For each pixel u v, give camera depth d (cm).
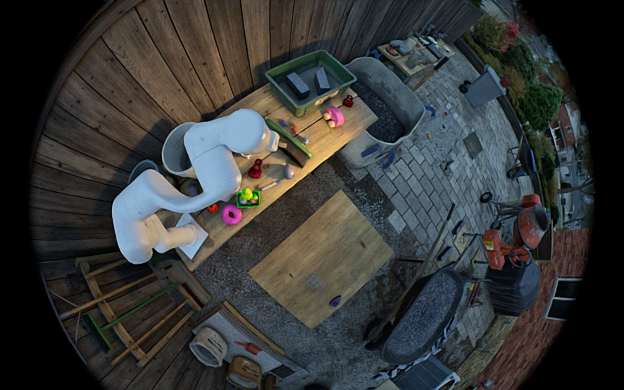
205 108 89.5
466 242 200.8
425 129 210.5
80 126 23.3
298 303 164.8
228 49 63.2
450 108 228.3
